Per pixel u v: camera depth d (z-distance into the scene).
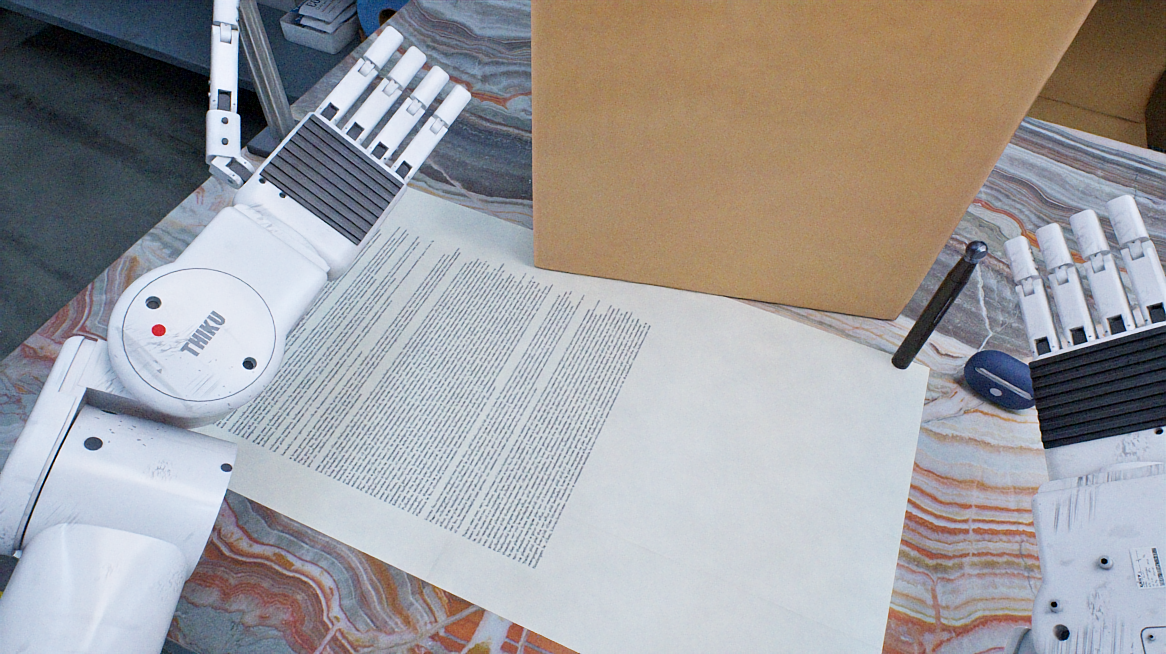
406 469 0.586
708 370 0.658
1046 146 0.876
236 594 0.522
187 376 0.372
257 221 0.414
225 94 0.472
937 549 0.567
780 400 0.642
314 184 0.472
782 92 0.525
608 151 0.590
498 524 0.562
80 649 0.336
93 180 1.780
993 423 0.639
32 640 0.331
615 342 0.671
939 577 0.554
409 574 0.537
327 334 0.661
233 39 0.467
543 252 0.697
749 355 0.670
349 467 0.585
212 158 0.455
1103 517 0.342
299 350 0.650
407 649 0.506
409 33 0.955
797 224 0.619
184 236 0.724
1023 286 0.478
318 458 0.588
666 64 0.522
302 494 0.569
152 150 1.854
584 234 0.668
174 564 0.372
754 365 0.663
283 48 1.735
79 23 1.756
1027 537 0.577
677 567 0.549
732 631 0.523
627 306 0.697
